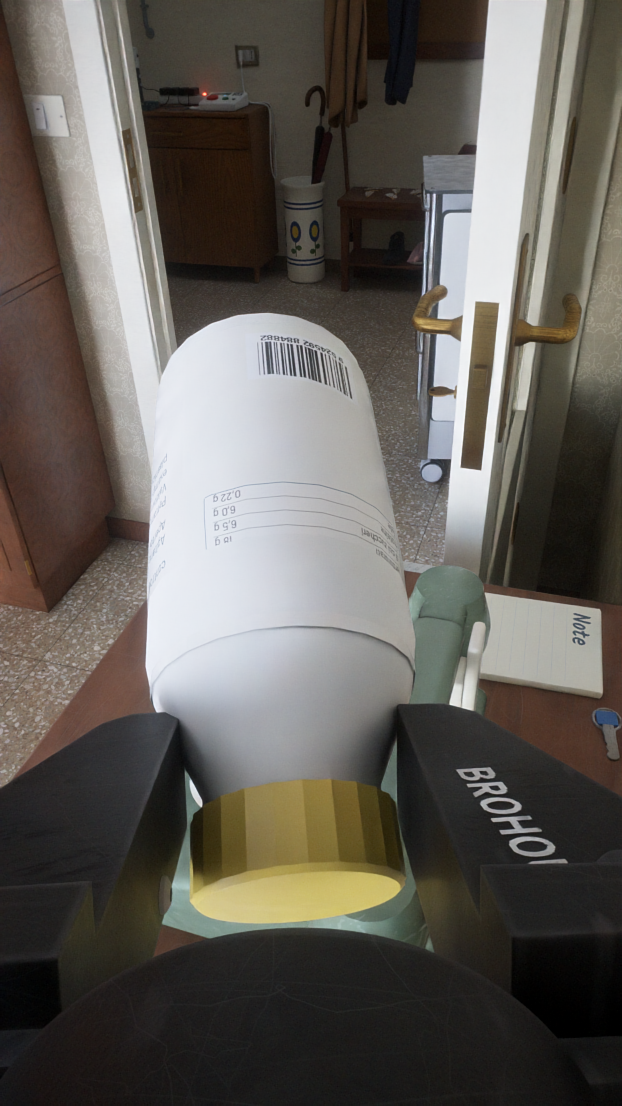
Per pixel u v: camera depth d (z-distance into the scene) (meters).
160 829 0.131
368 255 4.017
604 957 0.077
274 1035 0.052
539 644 0.669
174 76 3.941
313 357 0.195
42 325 1.803
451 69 3.574
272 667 0.146
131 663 0.676
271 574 0.153
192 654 0.151
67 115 1.638
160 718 0.155
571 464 1.761
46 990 0.075
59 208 1.766
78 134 1.654
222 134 3.733
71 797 0.122
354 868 0.133
